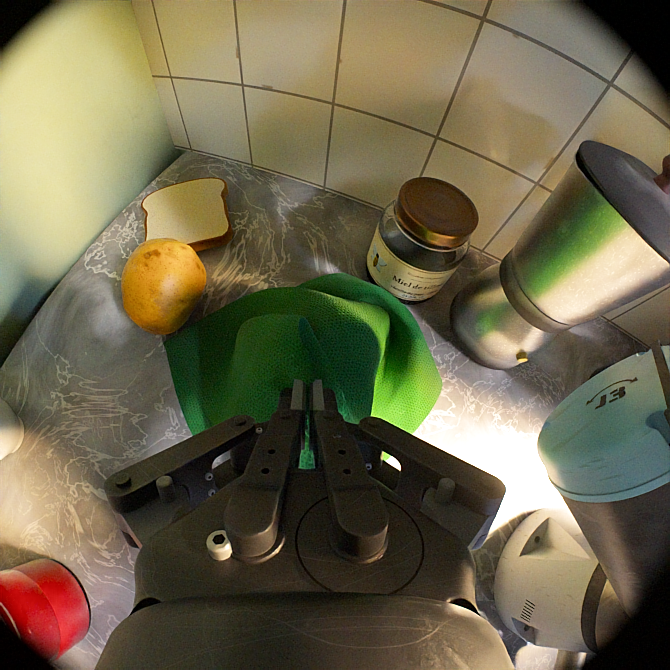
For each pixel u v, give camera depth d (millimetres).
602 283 130
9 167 179
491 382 259
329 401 140
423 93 203
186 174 347
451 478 80
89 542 178
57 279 285
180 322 236
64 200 253
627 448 68
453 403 248
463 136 221
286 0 168
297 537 62
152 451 214
